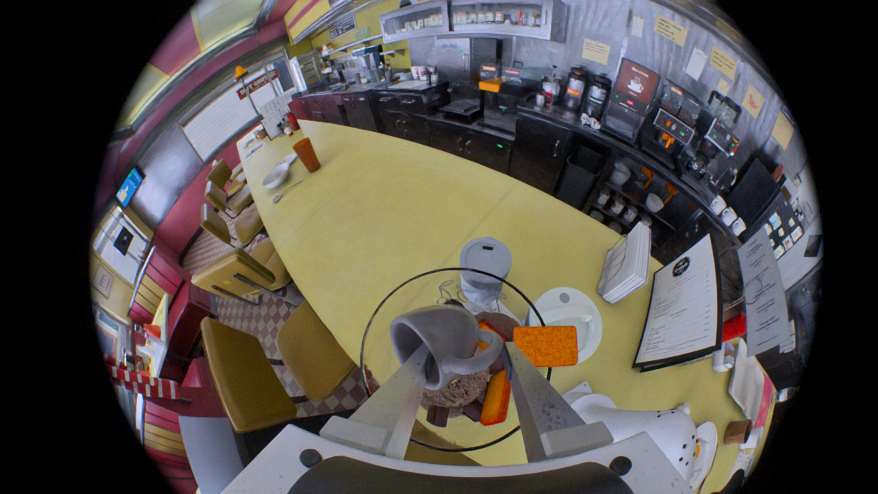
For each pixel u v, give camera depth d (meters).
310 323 0.695
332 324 0.421
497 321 0.259
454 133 1.649
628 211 1.237
